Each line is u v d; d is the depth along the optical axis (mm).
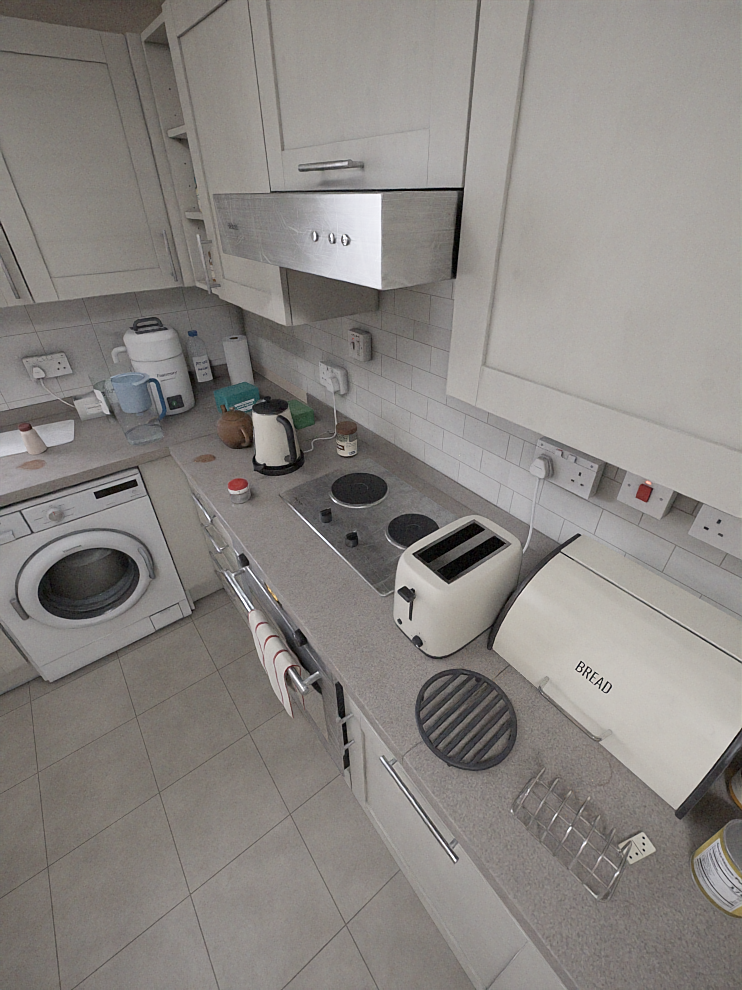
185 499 1833
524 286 590
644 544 904
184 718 1704
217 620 2093
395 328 1293
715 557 802
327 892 1277
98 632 1845
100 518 1635
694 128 401
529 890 593
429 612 817
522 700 814
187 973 1147
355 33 666
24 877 1312
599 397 560
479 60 525
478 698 800
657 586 800
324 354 1678
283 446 1433
